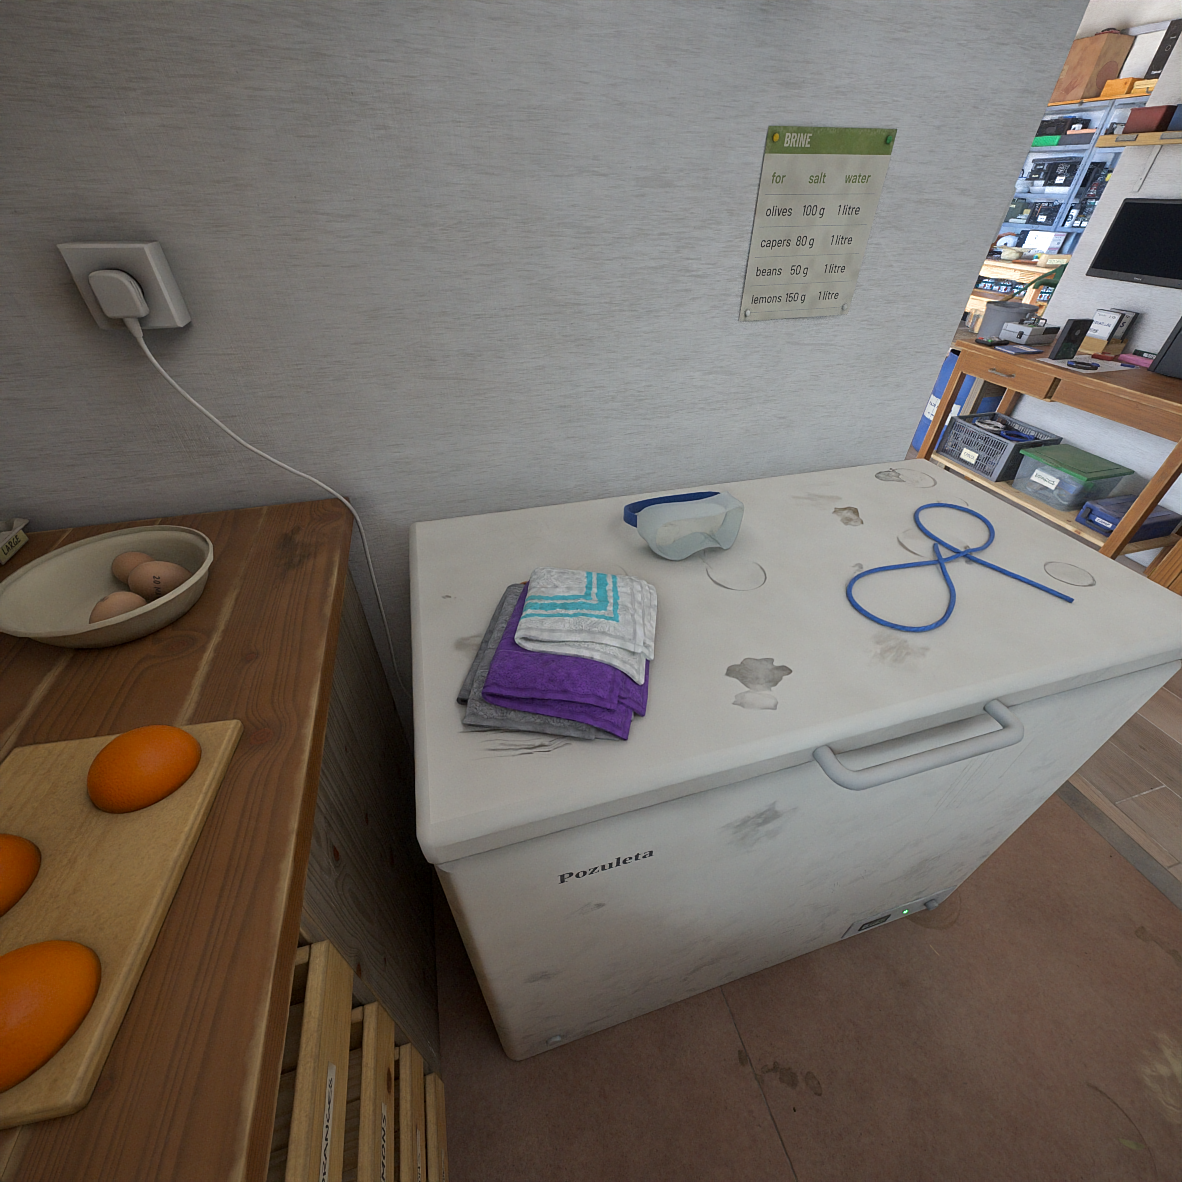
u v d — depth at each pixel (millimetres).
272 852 396
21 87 514
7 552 679
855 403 1021
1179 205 1946
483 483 900
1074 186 5192
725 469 1027
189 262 624
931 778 681
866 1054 984
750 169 733
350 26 550
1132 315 2147
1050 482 2252
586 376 840
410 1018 794
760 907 803
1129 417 1886
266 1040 315
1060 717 682
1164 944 1136
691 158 705
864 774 498
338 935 551
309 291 674
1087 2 728
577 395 855
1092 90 5013
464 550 755
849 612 659
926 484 949
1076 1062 980
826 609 663
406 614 1017
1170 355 1942
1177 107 1848
